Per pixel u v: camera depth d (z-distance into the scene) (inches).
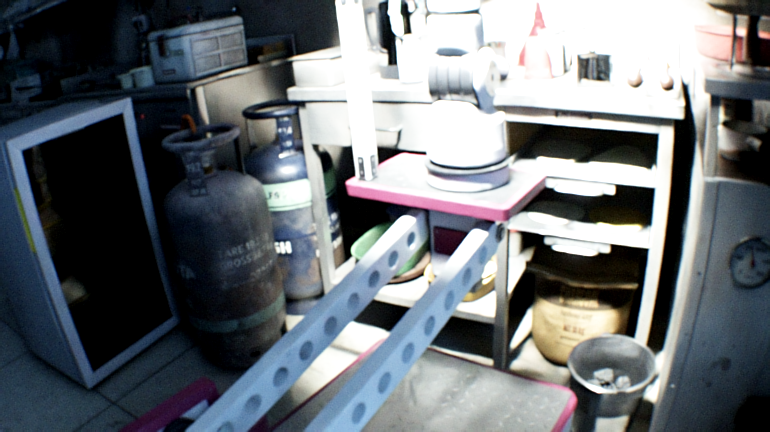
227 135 58.91
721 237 31.74
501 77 52.33
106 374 65.73
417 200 39.56
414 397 45.23
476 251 36.11
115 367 67.09
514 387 44.42
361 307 37.03
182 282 62.58
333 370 65.17
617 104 42.31
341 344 70.14
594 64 45.49
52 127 56.31
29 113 117.83
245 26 92.39
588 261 54.42
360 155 42.74
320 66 58.38
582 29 56.71
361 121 41.48
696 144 40.91
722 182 30.57
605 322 54.91
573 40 52.24
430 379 47.22
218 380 65.05
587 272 54.07
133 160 67.71
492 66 36.87
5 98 129.47
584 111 45.05
